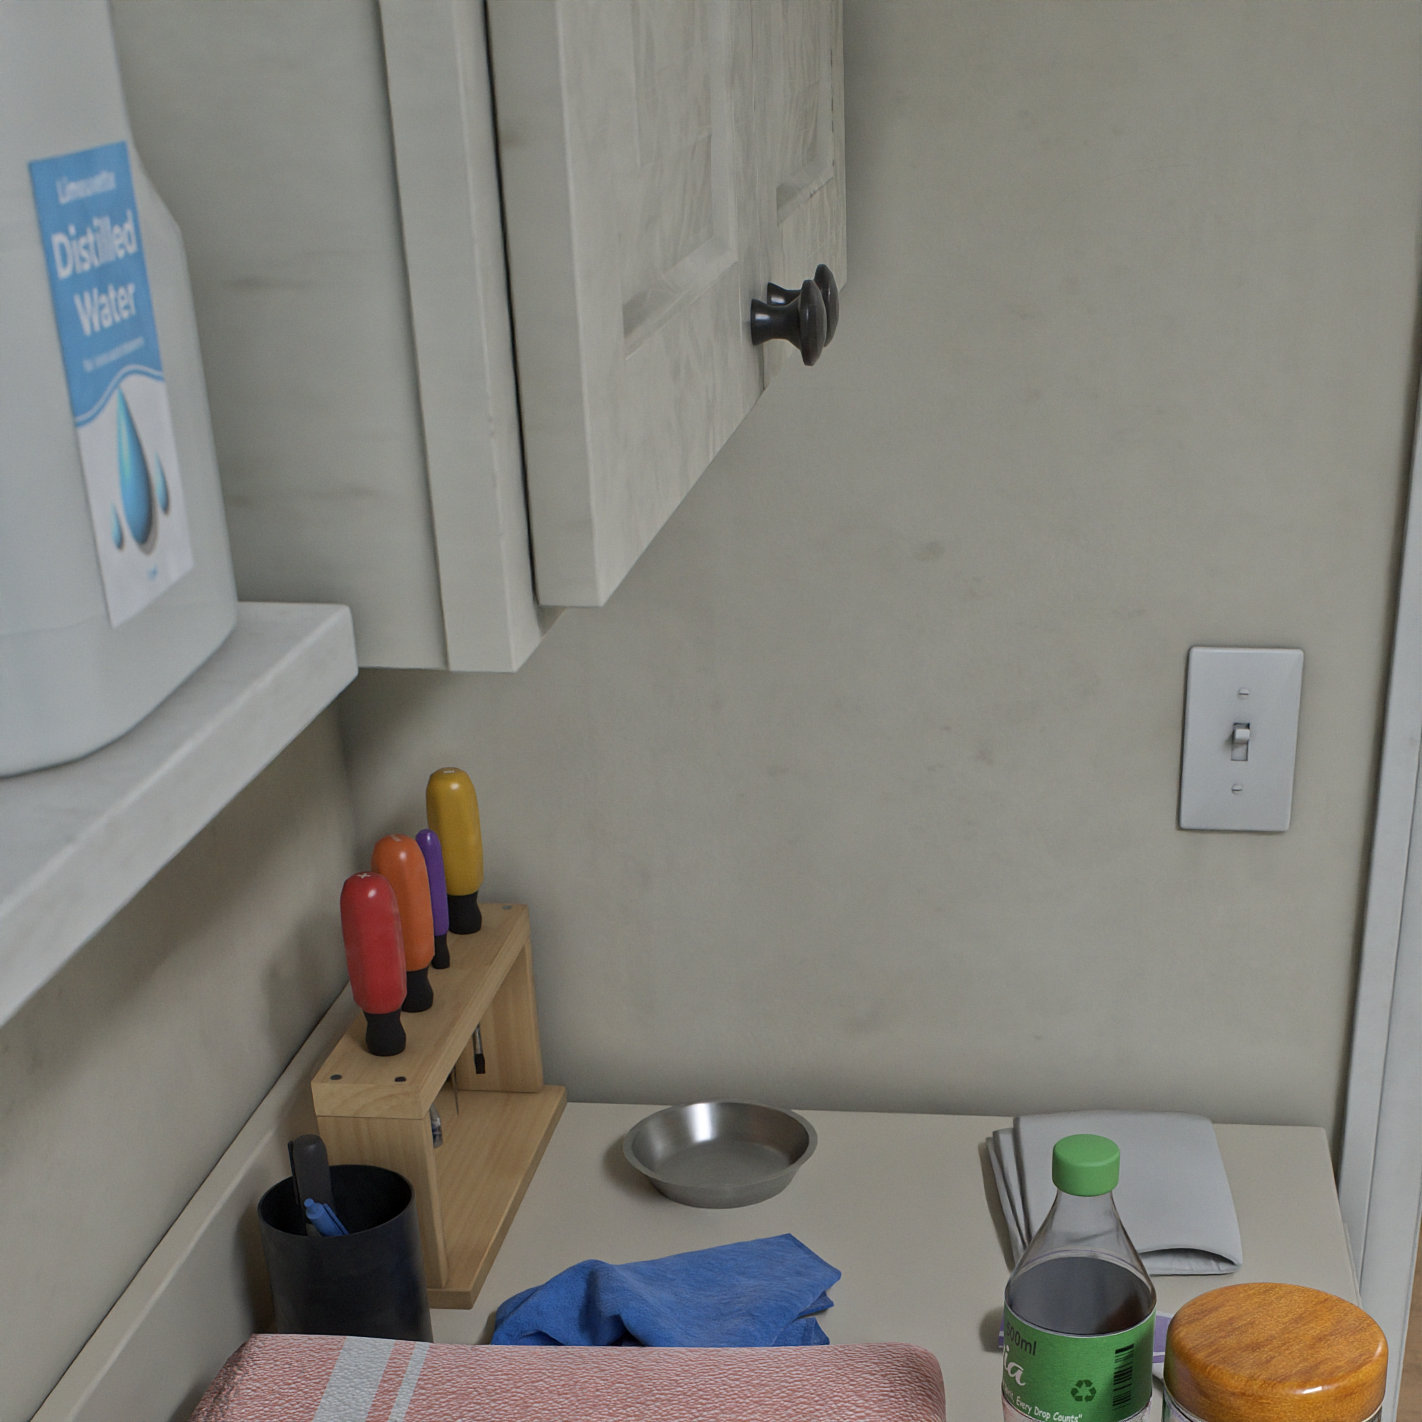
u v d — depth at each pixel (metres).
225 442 0.602
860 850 1.461
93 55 0.476
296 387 0.594
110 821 0.465
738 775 1.440
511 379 0.610
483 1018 1.495
